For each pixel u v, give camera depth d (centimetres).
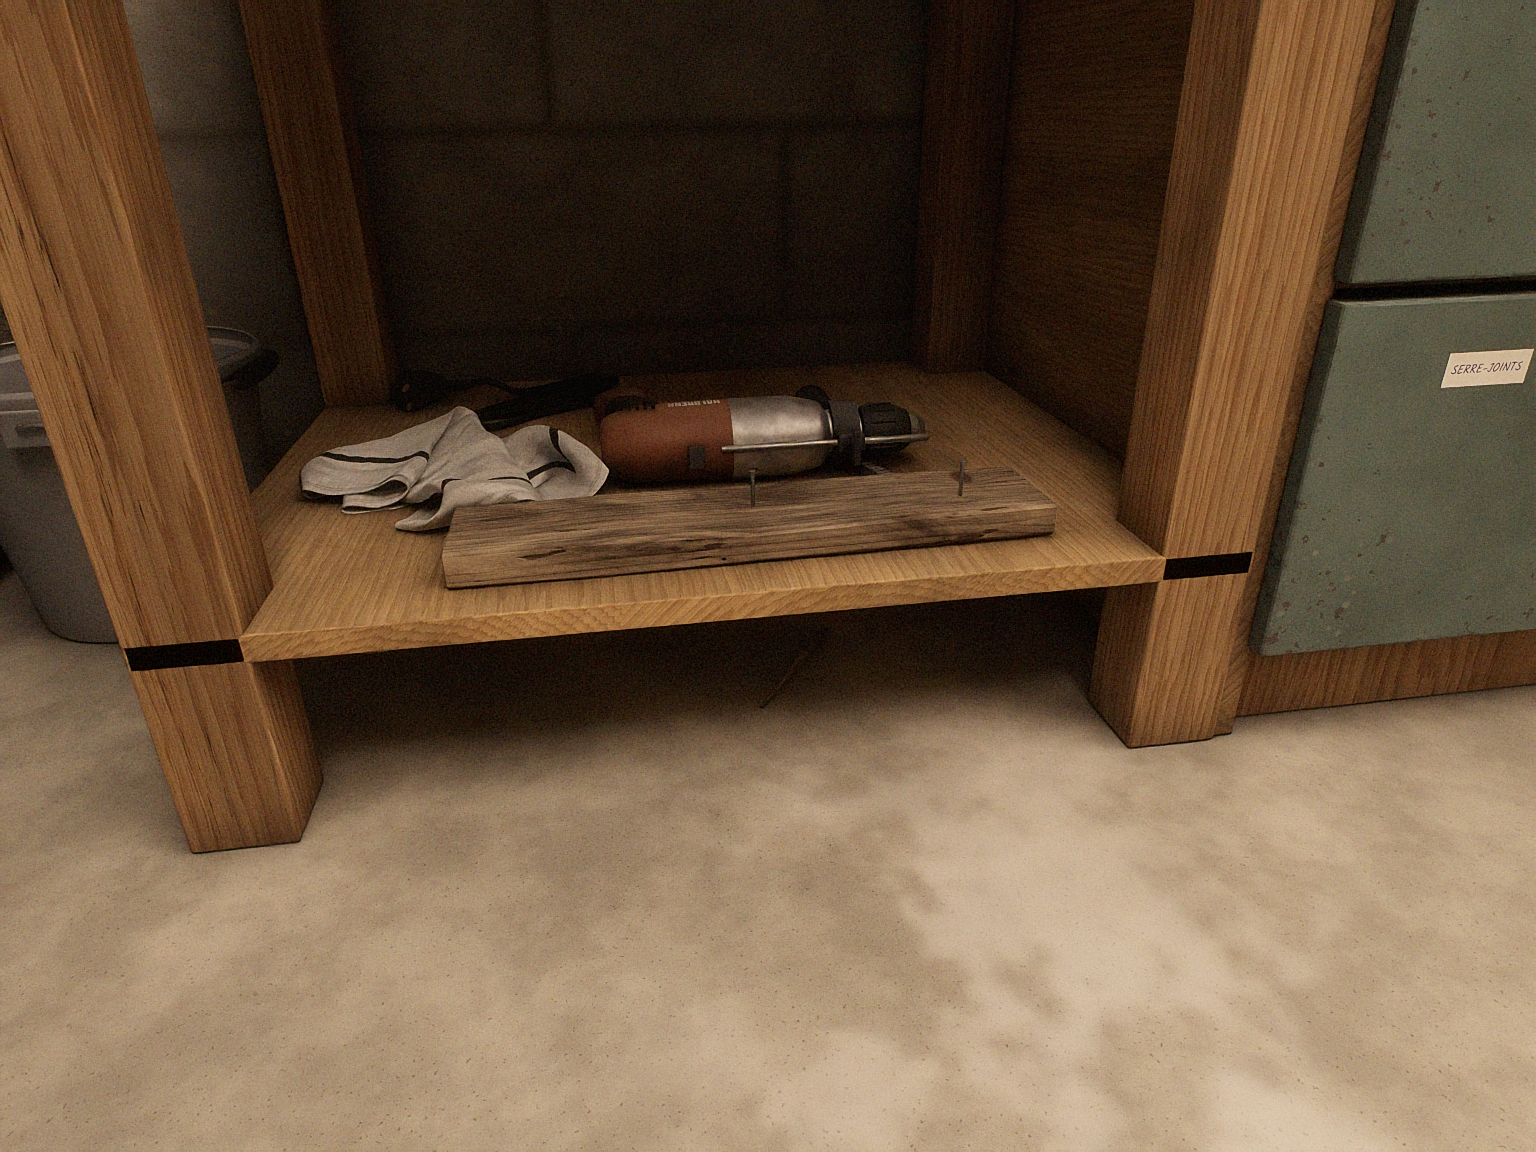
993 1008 53.4
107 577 56.5
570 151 106.3
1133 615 71.8
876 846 65.2
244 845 65.6
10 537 86.4
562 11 100.6
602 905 60.8
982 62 100.1
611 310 114.1
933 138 105.1
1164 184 75.6
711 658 87.7
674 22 102.6
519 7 99.9
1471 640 78.3
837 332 119.5
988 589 66.2
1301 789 69.9
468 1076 50.2
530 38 101.2
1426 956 56.1
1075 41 87.3
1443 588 70.5
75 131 47.0
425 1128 47.6
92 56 47.0
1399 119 55.4
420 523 72.3
